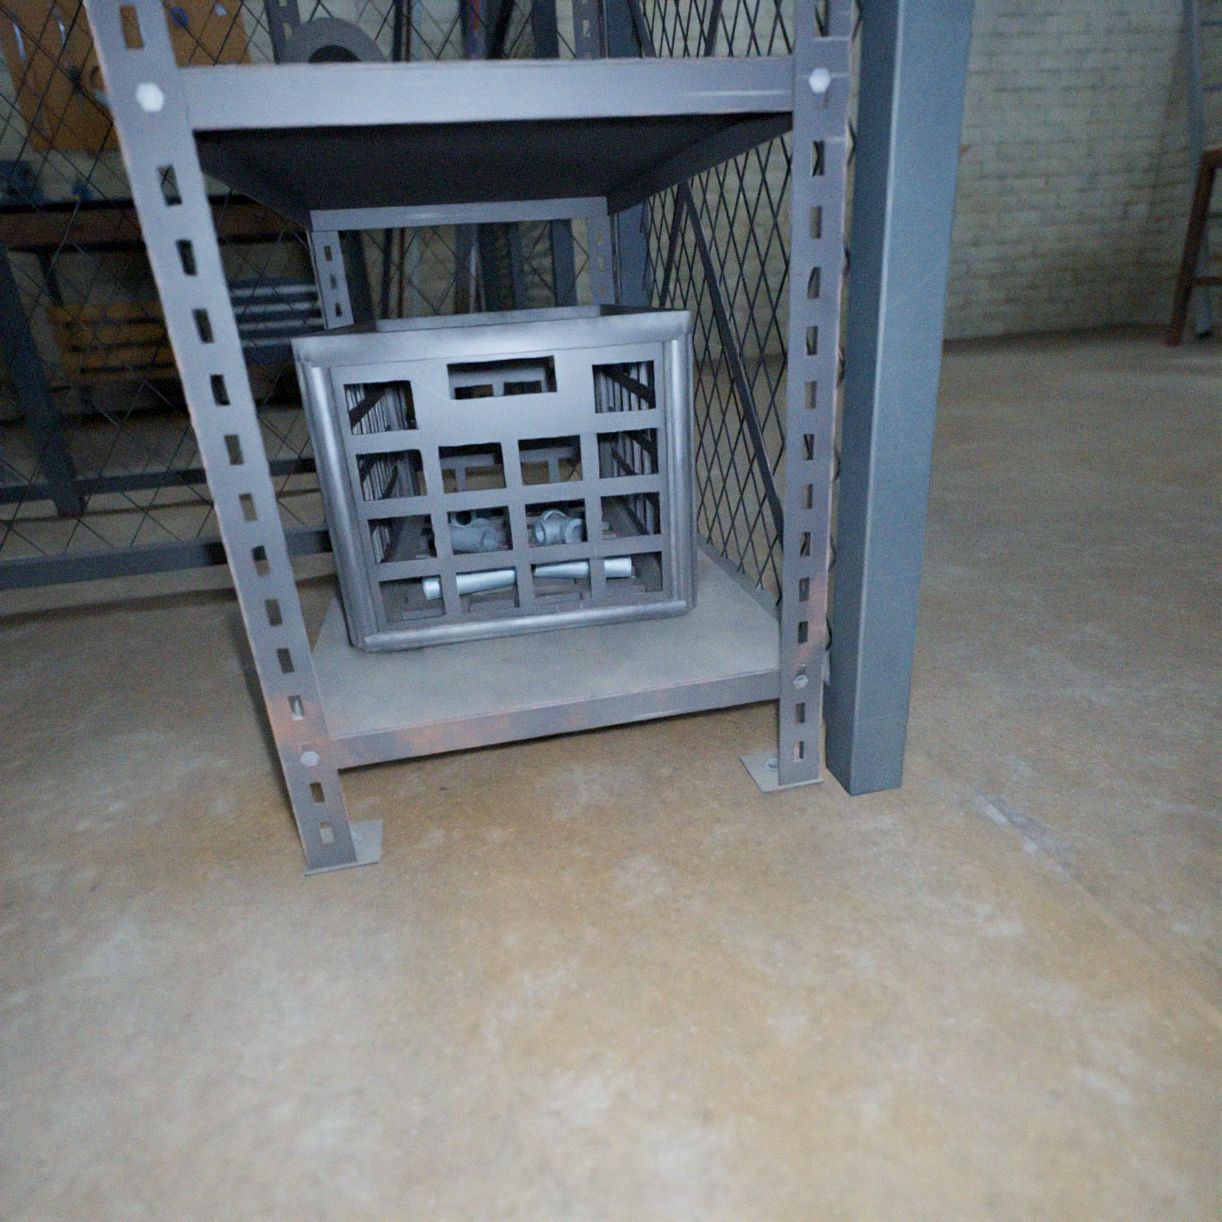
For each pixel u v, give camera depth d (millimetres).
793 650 658
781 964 527
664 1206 394
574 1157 419
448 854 653
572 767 760
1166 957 513
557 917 579
